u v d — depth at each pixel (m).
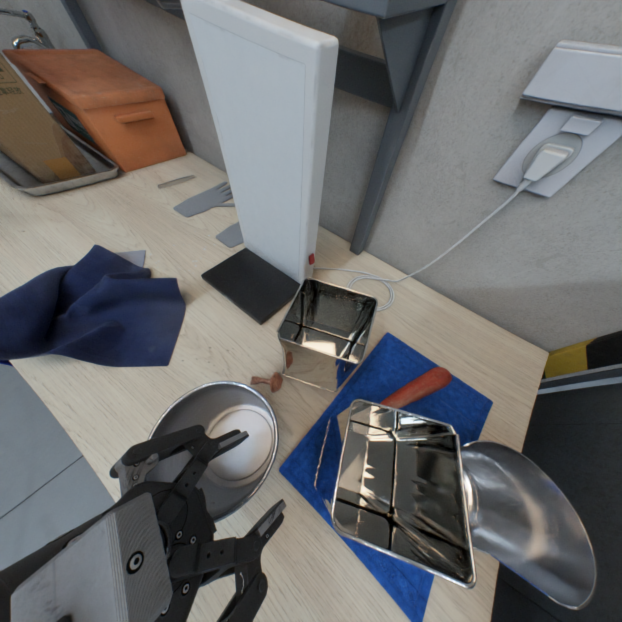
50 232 0.588
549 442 0.471
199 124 0.754
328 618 0.291
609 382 1.360
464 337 0.515
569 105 0.298
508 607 0.345
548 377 0.551
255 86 0.282
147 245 0.593
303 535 0.322
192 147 0.861
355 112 0.448
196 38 0.295
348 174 0.538
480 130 0.361
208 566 0.152
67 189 0.676
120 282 0.426
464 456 0.353
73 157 0.680
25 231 0.583
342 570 0.309
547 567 0.252
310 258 0.463
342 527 0.203
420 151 0.422
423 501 0.262
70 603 0.080
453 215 0.456
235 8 0.250
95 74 0.702
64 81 0.653
